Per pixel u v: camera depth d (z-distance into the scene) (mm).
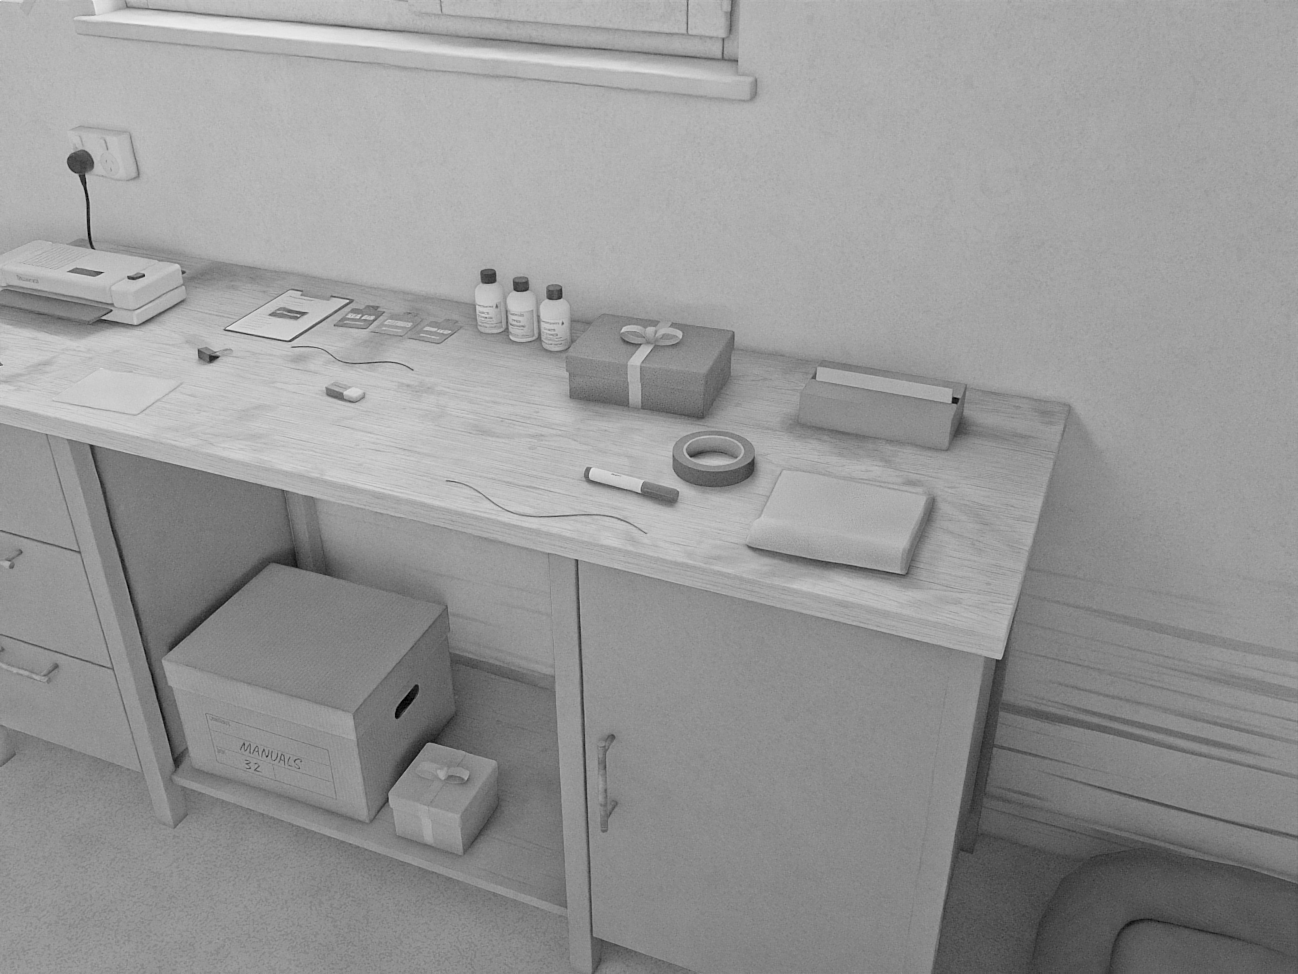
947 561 1545
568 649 1748
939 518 1628
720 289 2038
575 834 1934
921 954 1768
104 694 2256
